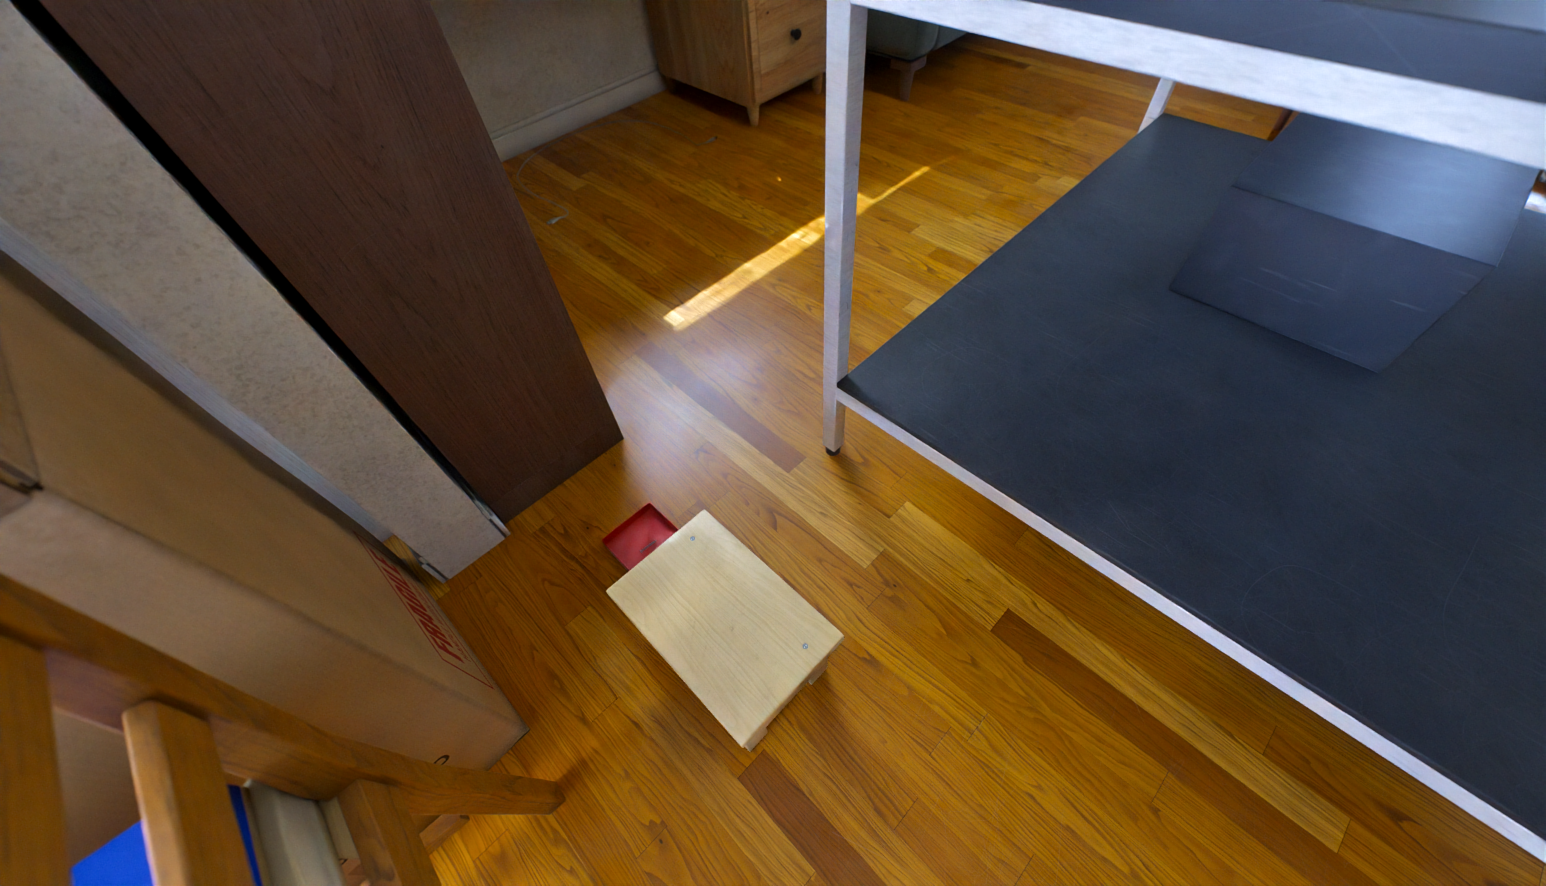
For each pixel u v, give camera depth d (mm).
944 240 1633
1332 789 810
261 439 890
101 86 638
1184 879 761
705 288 1569
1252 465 866
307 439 768
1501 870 747
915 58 2026
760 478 1184
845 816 825
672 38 2120
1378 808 794
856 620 995
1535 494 810
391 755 556
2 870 203
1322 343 987
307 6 571
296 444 762
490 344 914
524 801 759
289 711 555
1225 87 414
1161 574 774
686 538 907
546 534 1135
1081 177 1785
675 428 1278
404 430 859
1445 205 879
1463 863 753
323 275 705
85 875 384
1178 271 1142
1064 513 837
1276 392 946
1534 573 744
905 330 1088
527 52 1953
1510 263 1098
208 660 470
